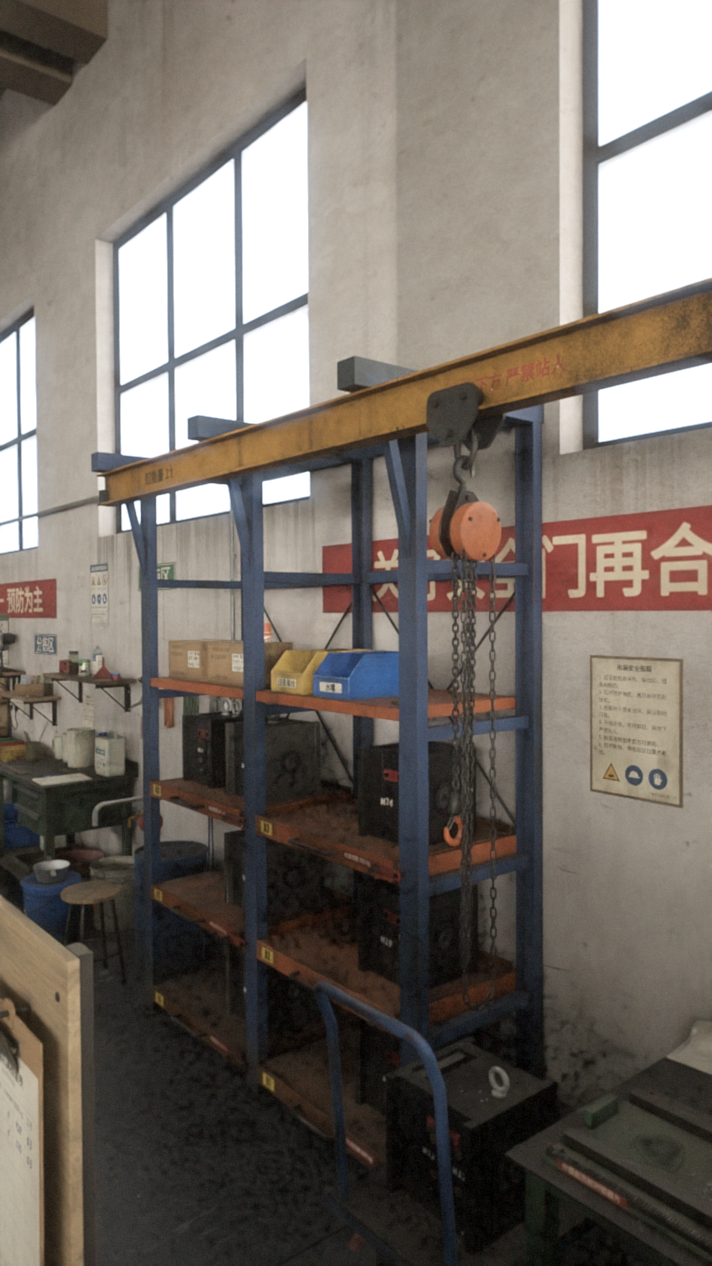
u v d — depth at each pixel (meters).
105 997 4.093
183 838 4.933
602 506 2.714
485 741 3.116
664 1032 2.578
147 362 5.512
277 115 4.284
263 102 4.229
